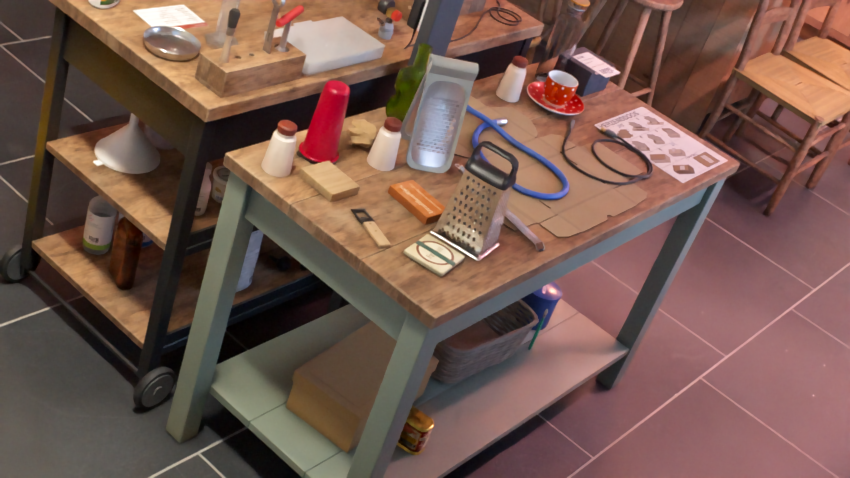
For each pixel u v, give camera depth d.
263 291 3.200
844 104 4.794
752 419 3.690
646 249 4.322
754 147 5.316
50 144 2.917
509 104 3.073
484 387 3.167
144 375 2.933
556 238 2.616
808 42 5.270
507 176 2.385
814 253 4.683
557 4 5.061
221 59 2.543
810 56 5.113
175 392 2.863
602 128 3.096
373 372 2.895
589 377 3.353
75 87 4.053
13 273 3.161
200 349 2.755
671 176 3.020
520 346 3.361
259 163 2.502
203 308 2.706
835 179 5.300
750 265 4.456
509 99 3.079
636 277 4.150
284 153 2.455
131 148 2.919
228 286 2.669
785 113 5.738
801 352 4.080
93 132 3.013
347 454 2.820
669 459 3.418
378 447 2.472
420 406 3.032
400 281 2.317
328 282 2.454
